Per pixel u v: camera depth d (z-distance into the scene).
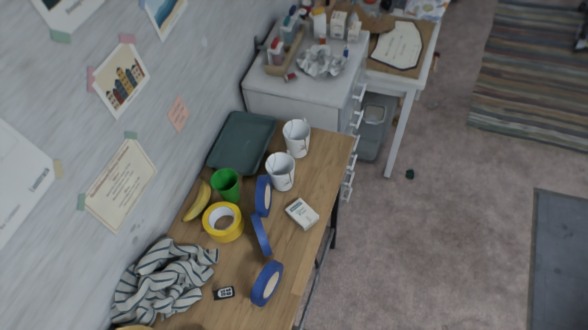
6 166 0.564
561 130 2.275
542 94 2.420
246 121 1.234
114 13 0.681
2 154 0.554
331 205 1.072
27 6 0.538
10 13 0.520
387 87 1.586
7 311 0.634
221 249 1.023
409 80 1.503
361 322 1.793
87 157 0.706
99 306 0.859
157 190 0.958
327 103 1.169
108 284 0.868
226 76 1.150
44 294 0.697
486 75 2.527
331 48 1.280
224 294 0.949
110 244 0.836
